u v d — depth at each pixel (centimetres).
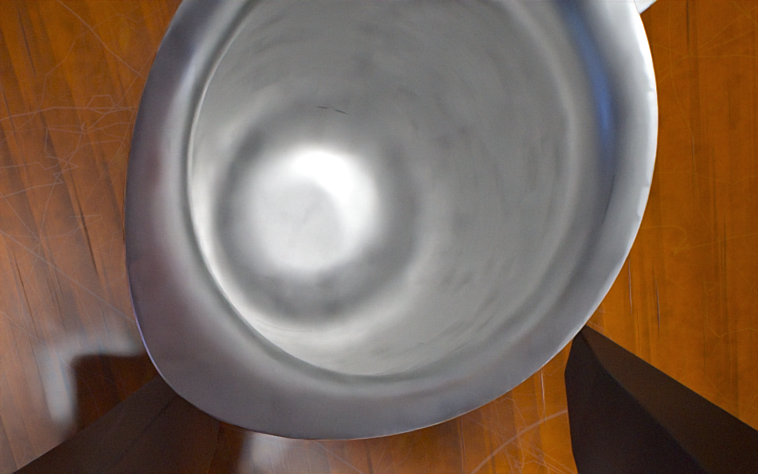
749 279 18.1
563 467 19.3
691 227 17.7
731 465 7.3
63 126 16.3
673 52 16.6
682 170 17.3
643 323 18.3
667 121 17.0
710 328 18.4
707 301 18.2
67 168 16.5
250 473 18.8
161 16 15.8
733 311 18.4
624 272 17.9
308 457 18.8
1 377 17.8
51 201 16.7
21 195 16.6
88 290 17.3
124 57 16.0
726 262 18.0
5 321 17.4
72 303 17.4
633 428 8.9
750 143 17.2
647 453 8.5
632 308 18.2
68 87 16.1
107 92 16.1
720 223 17.7
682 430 8.0
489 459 19.1
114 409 10.4
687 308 18.3
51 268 17.1
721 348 18.6
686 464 7.7
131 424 9.9
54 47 15.8
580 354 10.7
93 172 16.6
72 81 16.0
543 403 18.7
